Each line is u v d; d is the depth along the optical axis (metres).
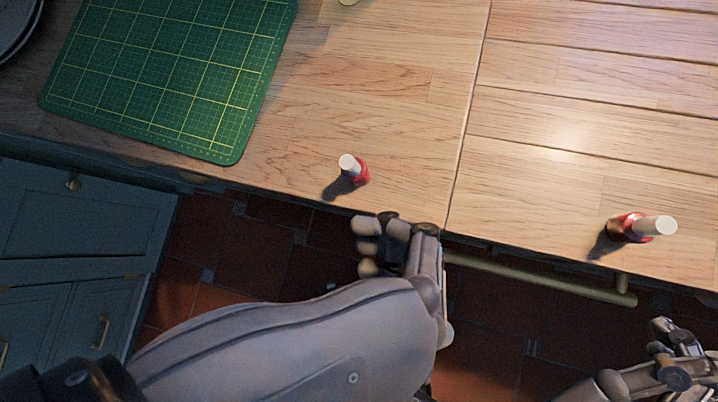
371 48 0.367
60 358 0.998
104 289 1.103
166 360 0.066
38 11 0.460
